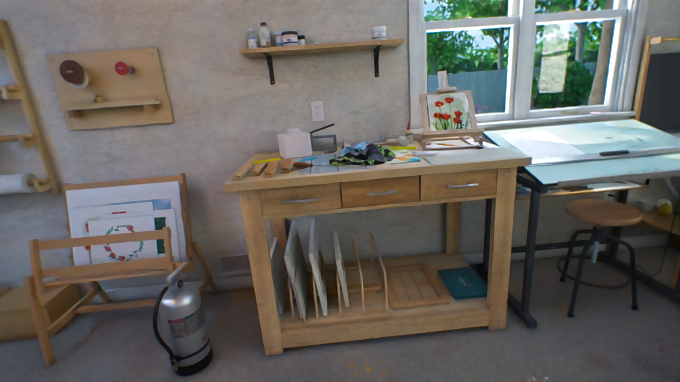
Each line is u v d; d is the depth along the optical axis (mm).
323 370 1543
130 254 1869
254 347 1716
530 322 1675
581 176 1479
